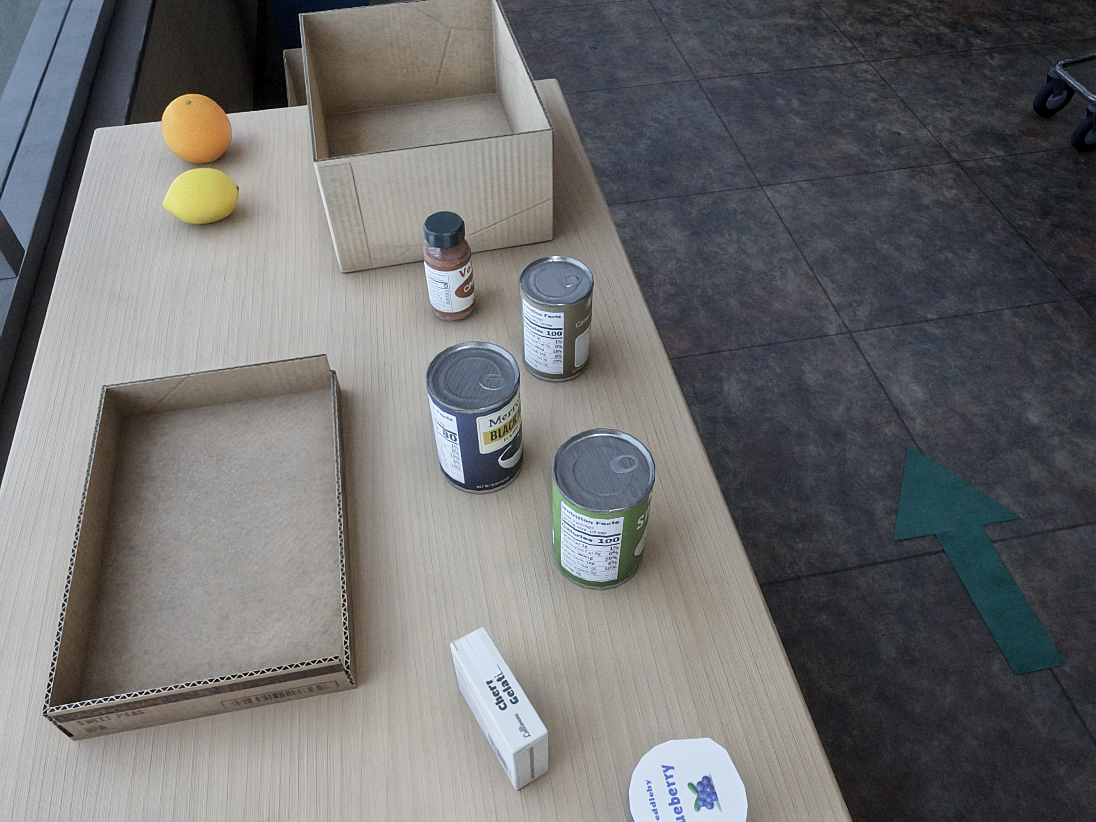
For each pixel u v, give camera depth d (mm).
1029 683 1513
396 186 860
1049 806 1381
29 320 1017
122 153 1080
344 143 1074
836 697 1500
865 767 1423
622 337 863
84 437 784
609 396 812
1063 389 1960
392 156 834
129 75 1387
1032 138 2623
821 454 1844
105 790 584
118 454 761
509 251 950
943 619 1594
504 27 1008
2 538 714
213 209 955
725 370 2005
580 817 571
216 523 713
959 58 2941
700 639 653
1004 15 3145
